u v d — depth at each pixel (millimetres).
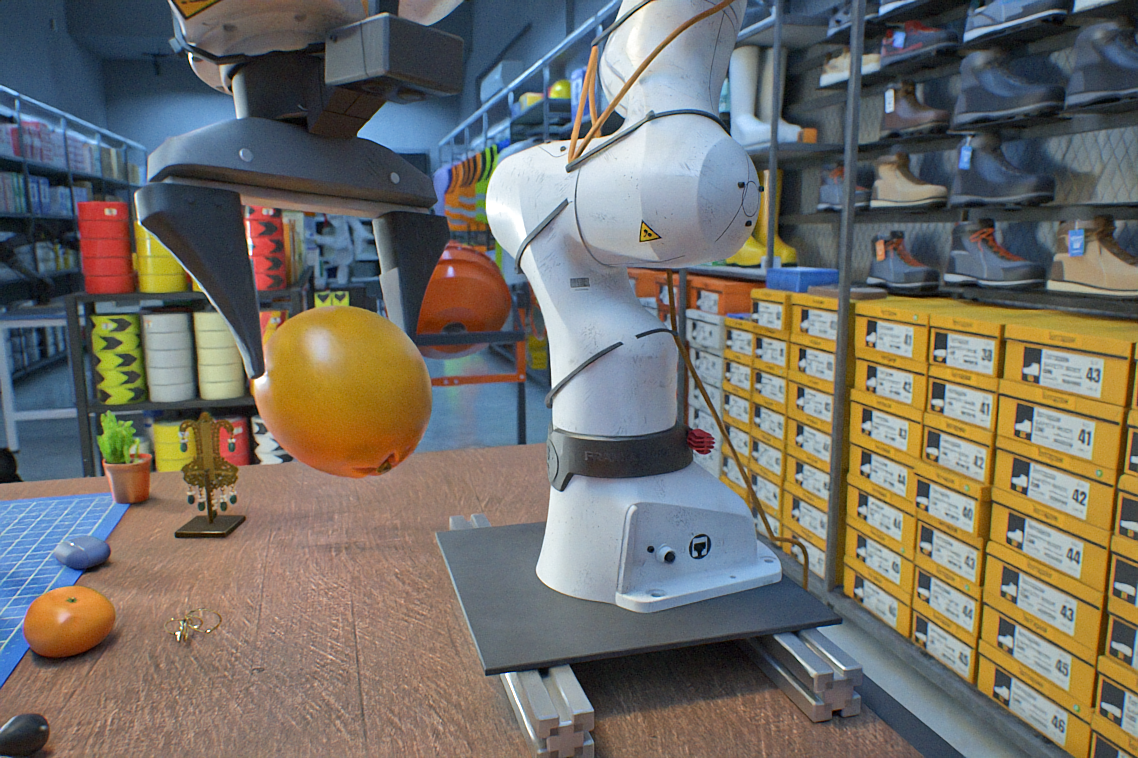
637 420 712
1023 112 2062
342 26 351
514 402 5780
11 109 7507
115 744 605
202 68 404
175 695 668
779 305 2746
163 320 2307
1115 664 1613
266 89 385
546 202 708
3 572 904
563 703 589
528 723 598
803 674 632
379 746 600
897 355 2200
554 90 5653
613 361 701
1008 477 1864
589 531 725
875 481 2329
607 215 674
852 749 593
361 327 375
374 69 337
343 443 364
